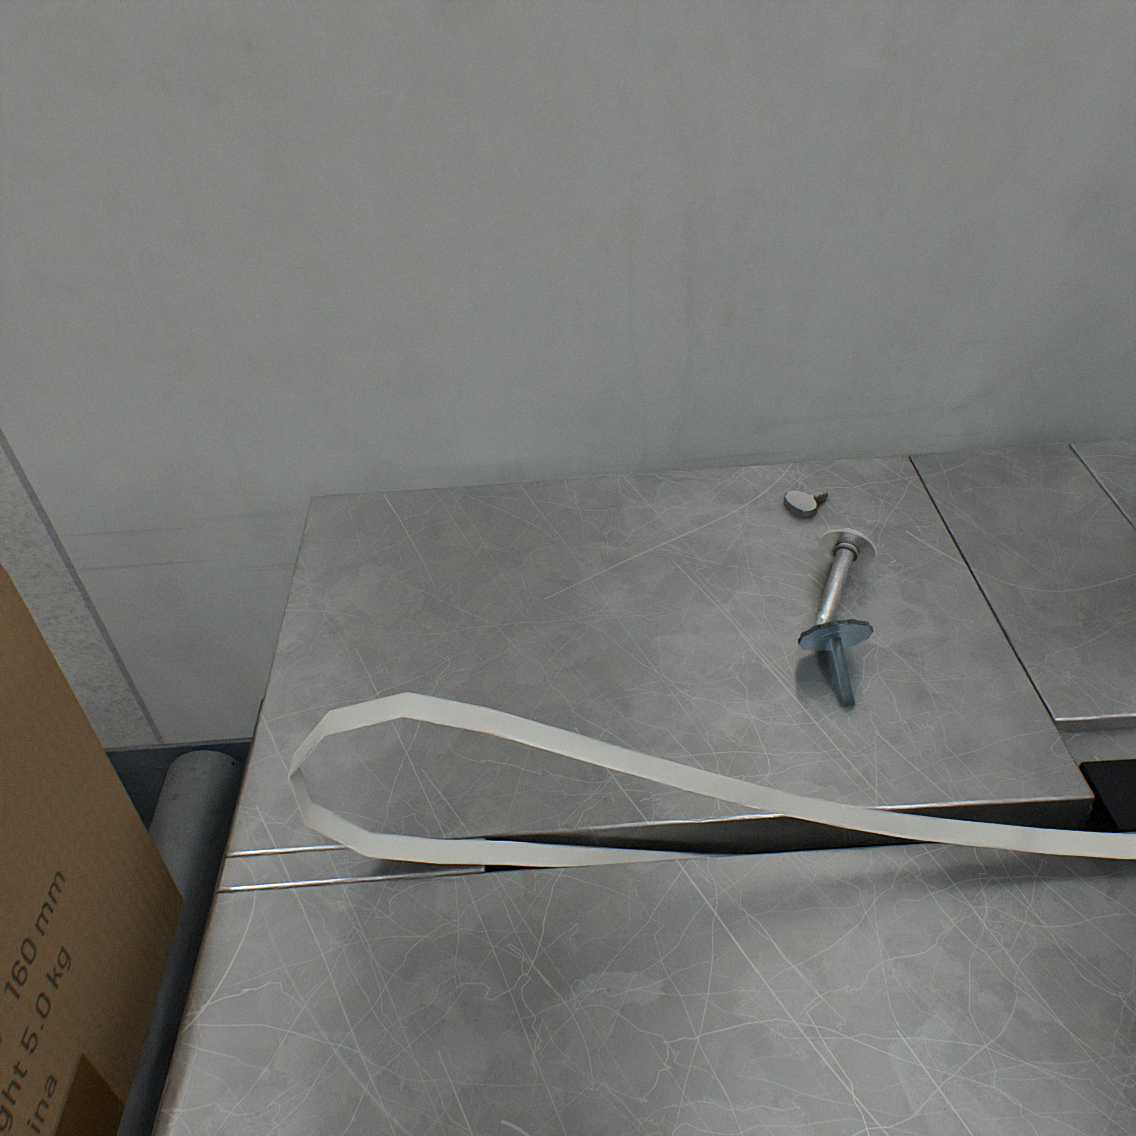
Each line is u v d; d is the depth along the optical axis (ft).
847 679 1.634
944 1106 1.181
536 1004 1.290
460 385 2.483
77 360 2.393
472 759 1.591
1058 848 1.383
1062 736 1.606
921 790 1.506
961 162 2.178
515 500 2.099
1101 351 2.513
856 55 2.025
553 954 1.339
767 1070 1.217
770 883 1.402
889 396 2.568
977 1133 1.159
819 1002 1.275
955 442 2.676
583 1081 1.218
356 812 1.526
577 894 1.403
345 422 2.540
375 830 1.500
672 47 1.996
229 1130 1.201
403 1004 1.300
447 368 2.449
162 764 2.154
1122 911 1.351
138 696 3.193
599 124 2.085
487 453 2.625
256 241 2.217
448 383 2.478
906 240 2.289
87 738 1.468
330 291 2.302
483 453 2.624
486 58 1.993
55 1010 1.354
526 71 2.011
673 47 1.996
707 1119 1.180
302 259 2.248
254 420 2.524
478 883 1.424
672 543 1.967
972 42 2.023
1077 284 2.387
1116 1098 1.182
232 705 3.246
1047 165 2.194
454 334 2.389
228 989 1.329
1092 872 1.394
